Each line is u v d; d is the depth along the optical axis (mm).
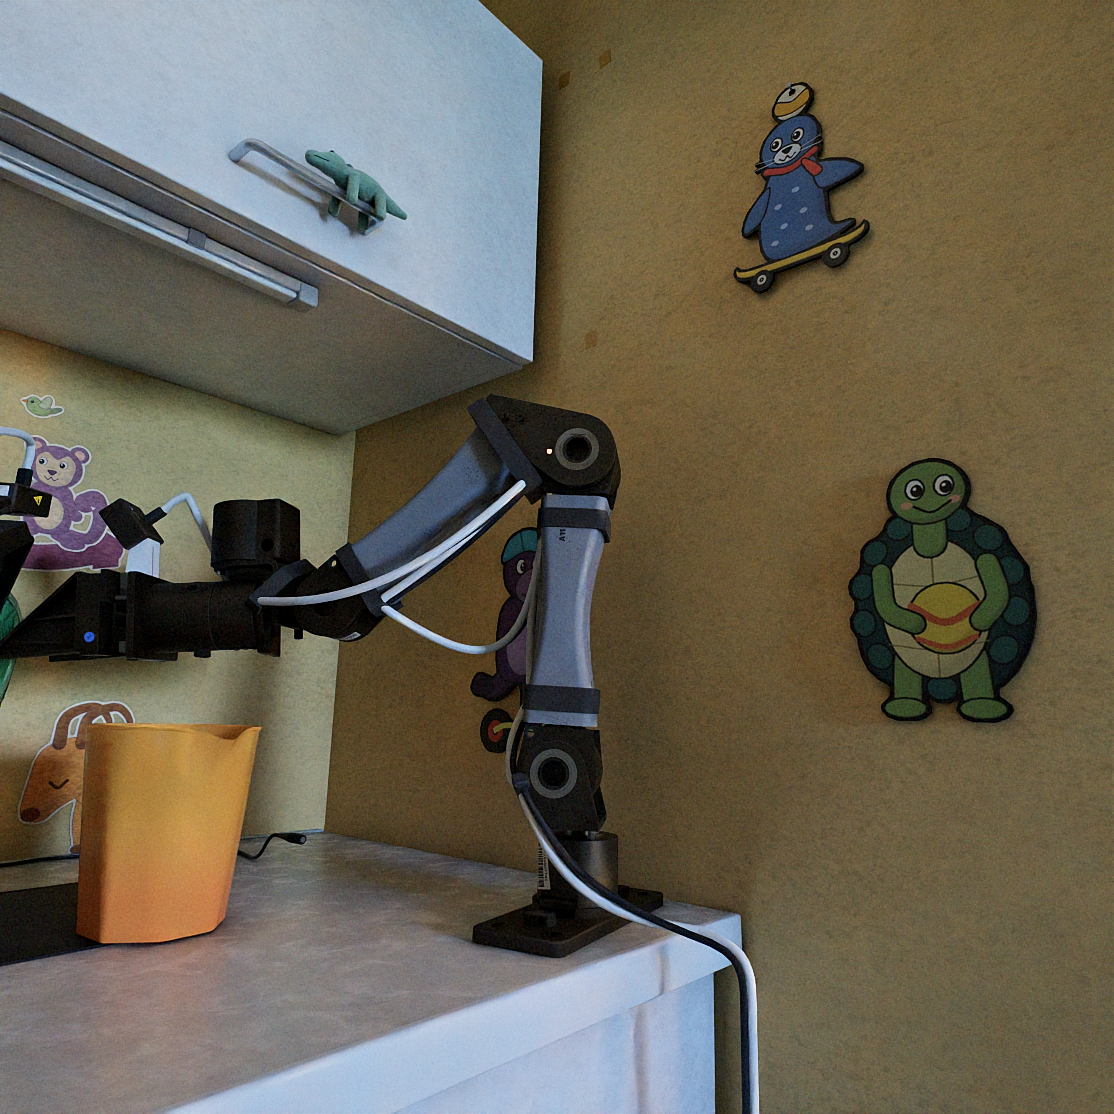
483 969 503
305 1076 360
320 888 720
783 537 699
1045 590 560
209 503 1003
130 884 537
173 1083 341
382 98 777
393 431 1122
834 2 757
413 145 801
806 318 720
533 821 598
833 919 617
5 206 641
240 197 648
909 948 579
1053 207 598
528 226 927
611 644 805
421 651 1000
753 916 660
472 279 845
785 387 723
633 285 867
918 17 697
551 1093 501
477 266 853
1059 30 617
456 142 850
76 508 886
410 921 614
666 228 849
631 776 762
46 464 868
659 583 778
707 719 719
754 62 808
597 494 670
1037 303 595
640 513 808
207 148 630
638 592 793
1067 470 563
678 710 740
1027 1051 523
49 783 835
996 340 609
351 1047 382
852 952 604
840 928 613
